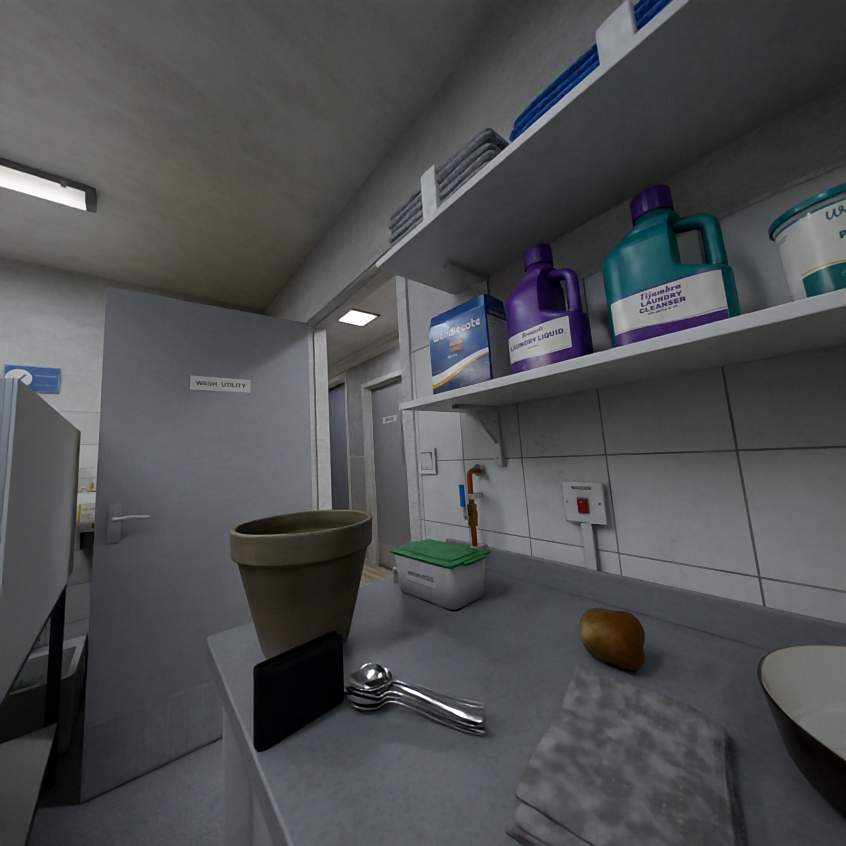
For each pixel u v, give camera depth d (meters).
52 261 1.999
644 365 0.533
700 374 0.598
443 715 0.408
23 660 0.804
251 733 0.409
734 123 0.544
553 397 0.810
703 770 0.313
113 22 0.953
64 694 1.514
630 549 0.675
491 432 0.951
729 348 0.460
